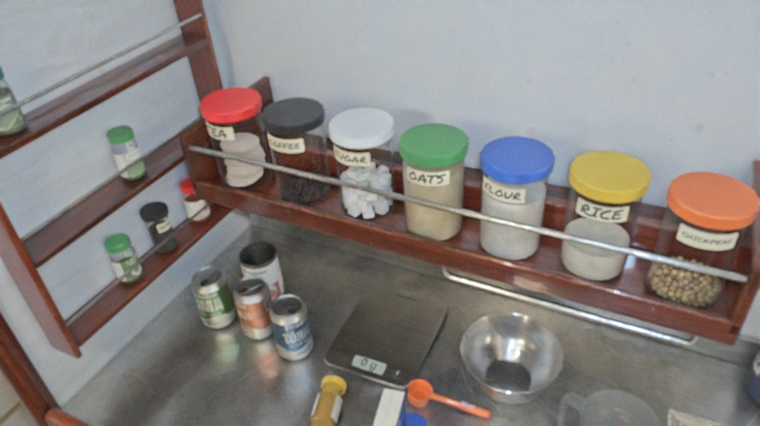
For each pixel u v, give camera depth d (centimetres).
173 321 118.0
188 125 107.1
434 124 87.3
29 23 82.9
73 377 104.0
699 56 79.7
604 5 81.3
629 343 108.1
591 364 104.8
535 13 86.0
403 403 79.6
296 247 134.3
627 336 109.4
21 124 79.9
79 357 96.3
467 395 101.0
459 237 90.5
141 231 110.7
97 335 106.8
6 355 89.9
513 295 87.7
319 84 110.6
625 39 82.6
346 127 87.8
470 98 98.4
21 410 175.0
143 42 93.9
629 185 72.7
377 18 97.6
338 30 102.1
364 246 128.4
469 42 92.9
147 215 106.4
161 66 98.0
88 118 94.9
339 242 131.3
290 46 108.5
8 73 81.8
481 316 115.1
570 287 79.6
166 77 107.7
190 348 112.2
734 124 82.6
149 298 116.6
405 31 96.7
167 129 110.8
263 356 109.8
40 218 91.3
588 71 87.3
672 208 71.0
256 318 109.0
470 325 103.5
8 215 86.5
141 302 114.8
